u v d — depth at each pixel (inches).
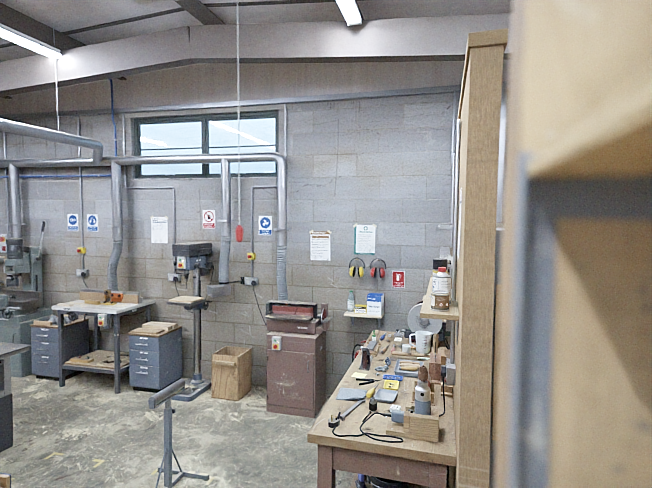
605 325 15.56
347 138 168.68
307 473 123.06
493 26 121.44
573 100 15.40
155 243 195.11
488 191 56.80
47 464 128.05
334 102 169.22
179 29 147.57
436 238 161.87
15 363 195.37
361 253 169.75
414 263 164.61
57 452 134.30
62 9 149.95
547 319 15.94
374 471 73.47
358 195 168.85
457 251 77.24
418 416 72.83
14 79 167.41
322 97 168.39
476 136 56.80
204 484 118.03
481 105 56.42
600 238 15.43
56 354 188.62
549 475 16.36
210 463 127.81
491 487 64.71
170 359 182.13
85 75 158.83
